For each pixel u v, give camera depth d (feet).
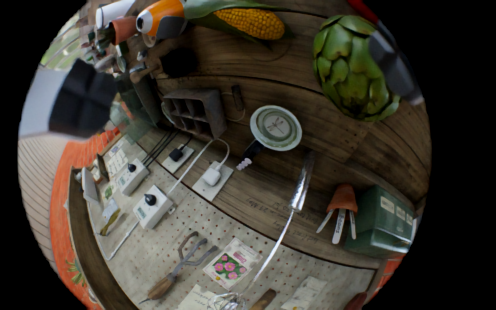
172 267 0.658
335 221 0.664
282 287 0.468
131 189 1.127
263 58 0.444
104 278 0.341
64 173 1.972
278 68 0.444
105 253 0.634
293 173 0.907
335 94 0.191
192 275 0.617
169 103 0.976
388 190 0.305
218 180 1.071
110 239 0.764
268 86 0.546
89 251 0.473
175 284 0.553
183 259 0.622
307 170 0.568
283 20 0.249
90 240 0.623
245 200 0.953
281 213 0.834
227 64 0.569
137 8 0.321
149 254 0.720
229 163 1.210
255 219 0.842
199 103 0.853
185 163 1.283
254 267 0.628
